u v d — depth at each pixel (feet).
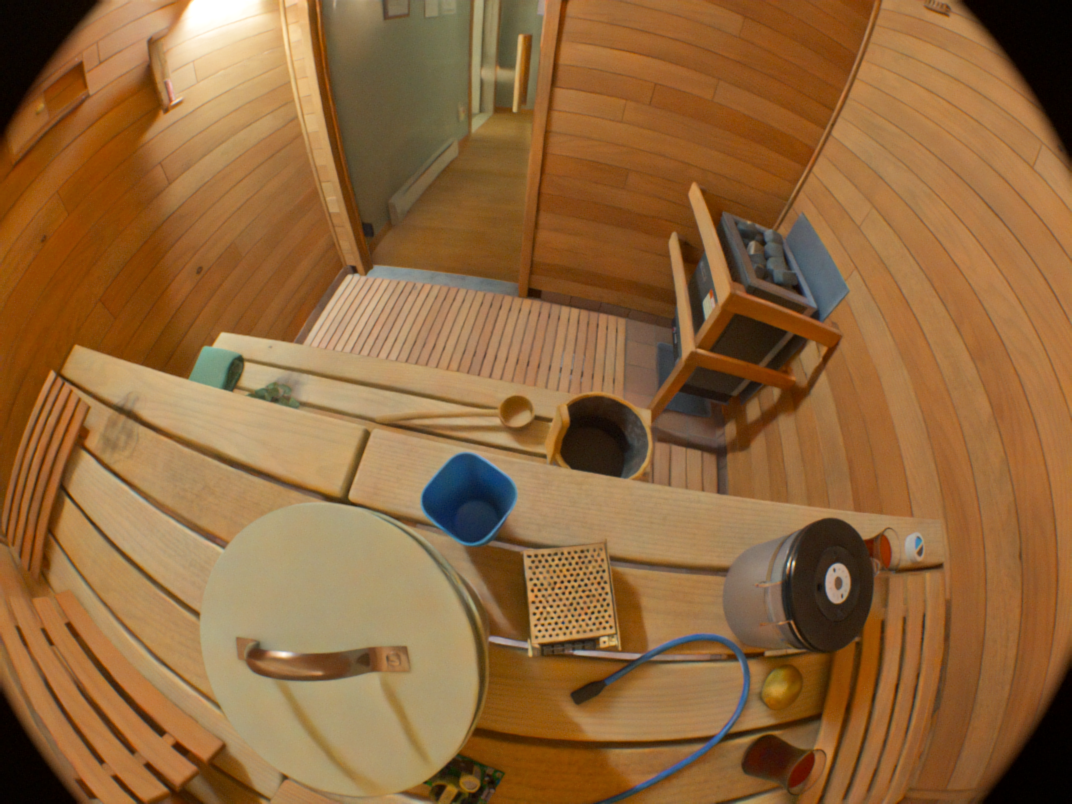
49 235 0.723
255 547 0.472
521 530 1.171
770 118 2.599
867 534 1.214
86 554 0.782
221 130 2.190
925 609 0.805
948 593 1.004
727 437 4.676
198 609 0.867
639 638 1.018
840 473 2.422
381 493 1.185
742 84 2.382
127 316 1.933
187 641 0.790
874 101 1.515
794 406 3.280
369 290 5.794
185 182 2.082
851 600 0.725
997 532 0.753
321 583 0.463
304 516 0.511
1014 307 0.696
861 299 2.322
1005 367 0.828
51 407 0.881
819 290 2.940
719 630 1.031
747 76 2.276
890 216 1.809
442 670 0.427
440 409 3.087
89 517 0.939
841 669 0.834
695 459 4.682
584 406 2.727
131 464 1.065
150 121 1.251
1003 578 0.595
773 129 2.698
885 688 0.696
